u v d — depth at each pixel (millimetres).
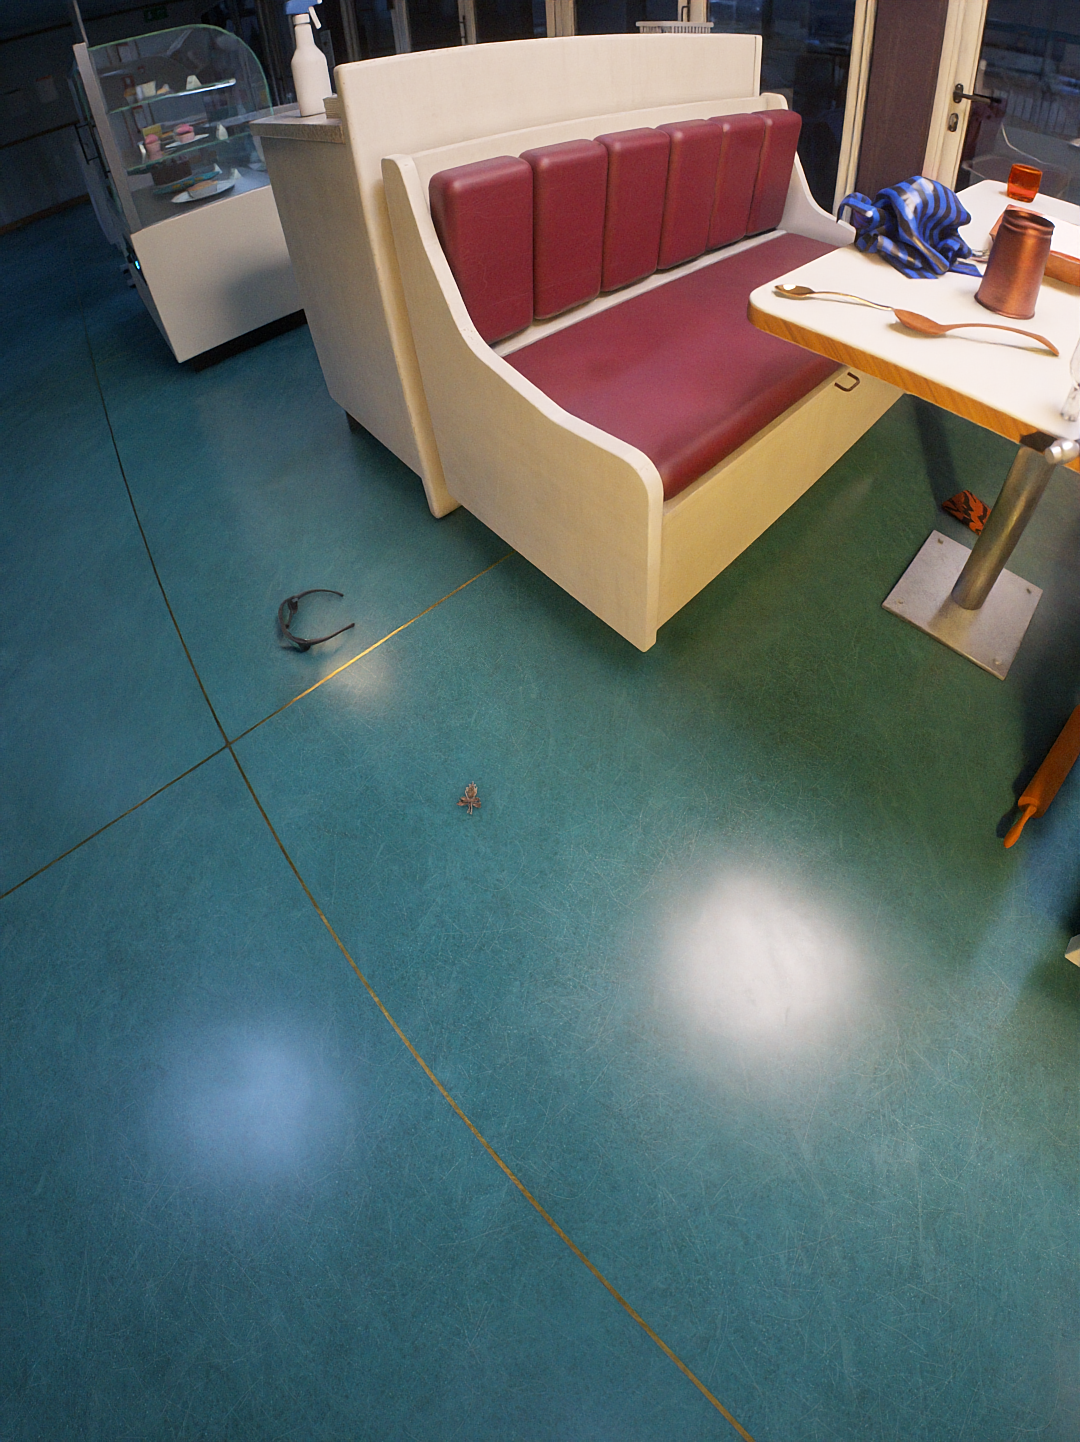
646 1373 364
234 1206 470
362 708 1089
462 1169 537
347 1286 420
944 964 704
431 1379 355
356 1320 393
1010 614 1177
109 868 804
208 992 680
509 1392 350
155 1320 359
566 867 869
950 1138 525
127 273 3327
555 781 983
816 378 1113
